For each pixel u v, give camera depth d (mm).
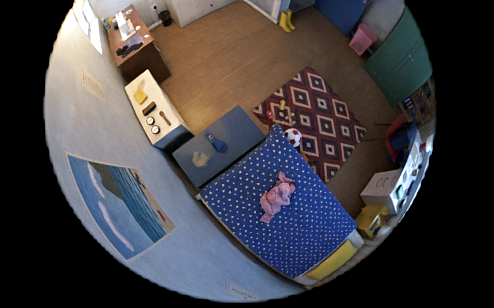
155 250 440
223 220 1286
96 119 727
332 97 2280
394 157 1527
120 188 580
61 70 466
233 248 1157
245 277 744
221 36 2598
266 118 2164
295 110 2205
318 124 2147
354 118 2181
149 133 1457
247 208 1341
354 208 1749
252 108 2214
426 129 1548
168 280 292
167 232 642
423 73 1238
